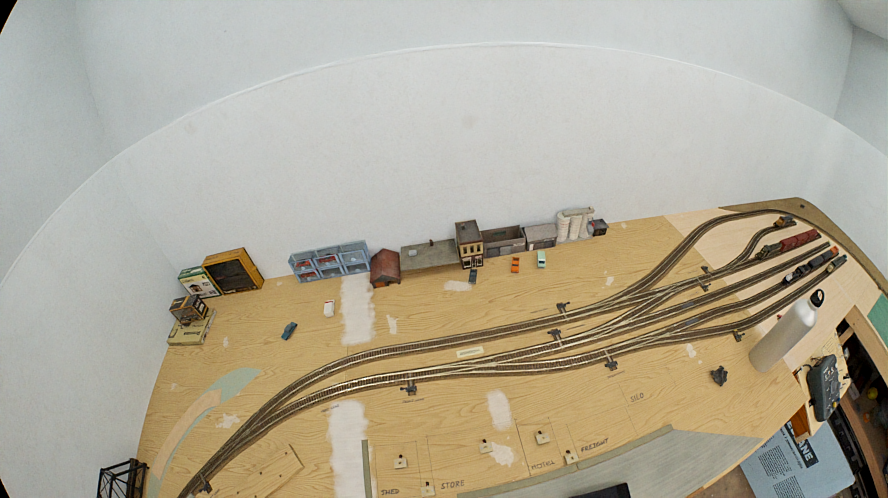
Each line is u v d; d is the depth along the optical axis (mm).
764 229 963
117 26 228
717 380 534
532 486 443
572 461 464
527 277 836
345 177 711
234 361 626
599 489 423
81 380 253
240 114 527
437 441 517
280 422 519
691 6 538
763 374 527
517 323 717
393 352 660
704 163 910
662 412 519
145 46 317
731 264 823
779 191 1134
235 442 463
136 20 257
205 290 769
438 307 768
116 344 413
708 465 409
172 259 703
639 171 885
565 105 700
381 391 596
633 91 694
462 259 839
